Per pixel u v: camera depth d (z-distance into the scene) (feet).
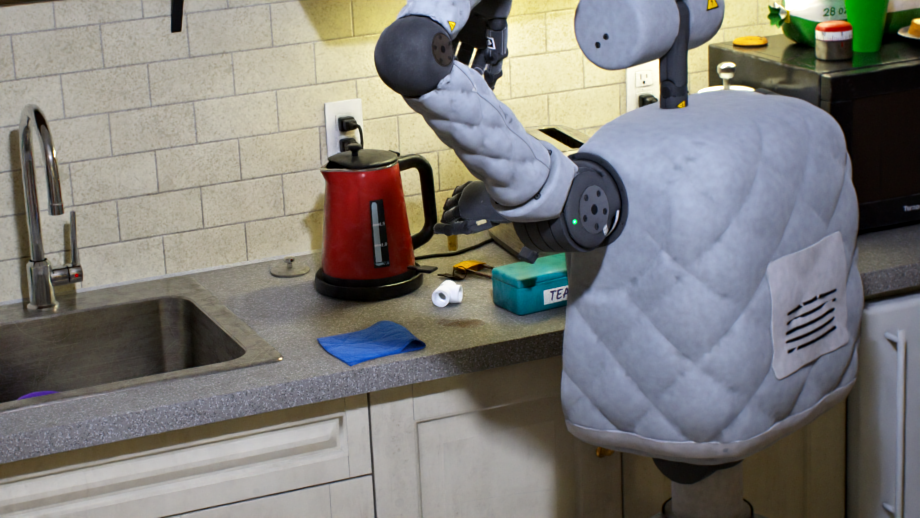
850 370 8.533
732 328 7.857
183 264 10.879
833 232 8.299
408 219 11.326
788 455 10.386
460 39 8.260
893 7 11.275
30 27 10.254
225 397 8.947
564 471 9.897
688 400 7.933
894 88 10.574
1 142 10.340
